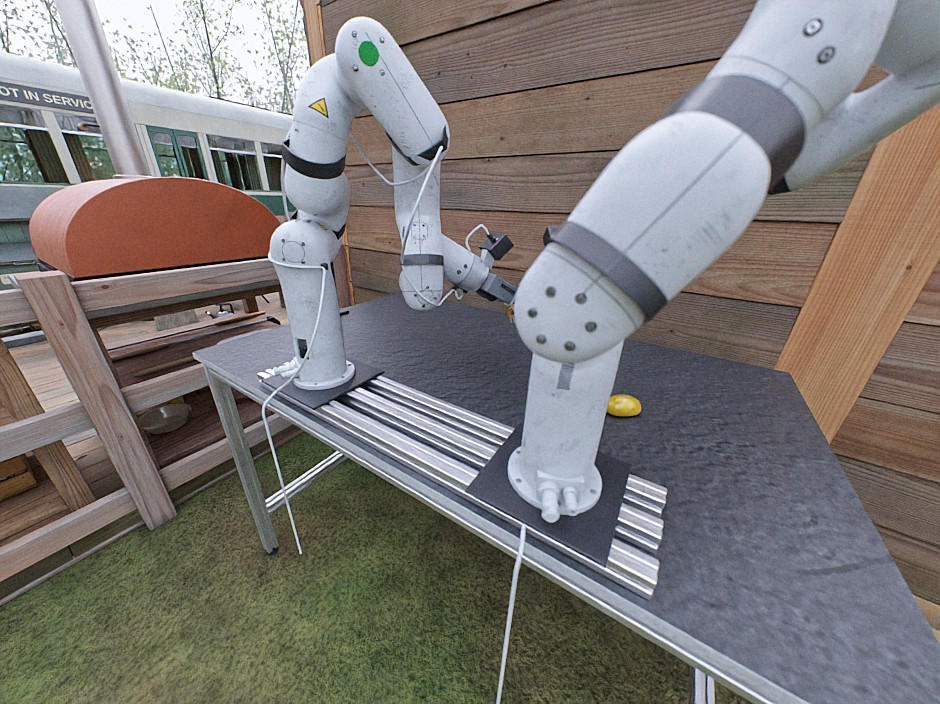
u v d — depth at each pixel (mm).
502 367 843
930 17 216
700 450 571
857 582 374
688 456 557
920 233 689
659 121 225
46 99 4486
